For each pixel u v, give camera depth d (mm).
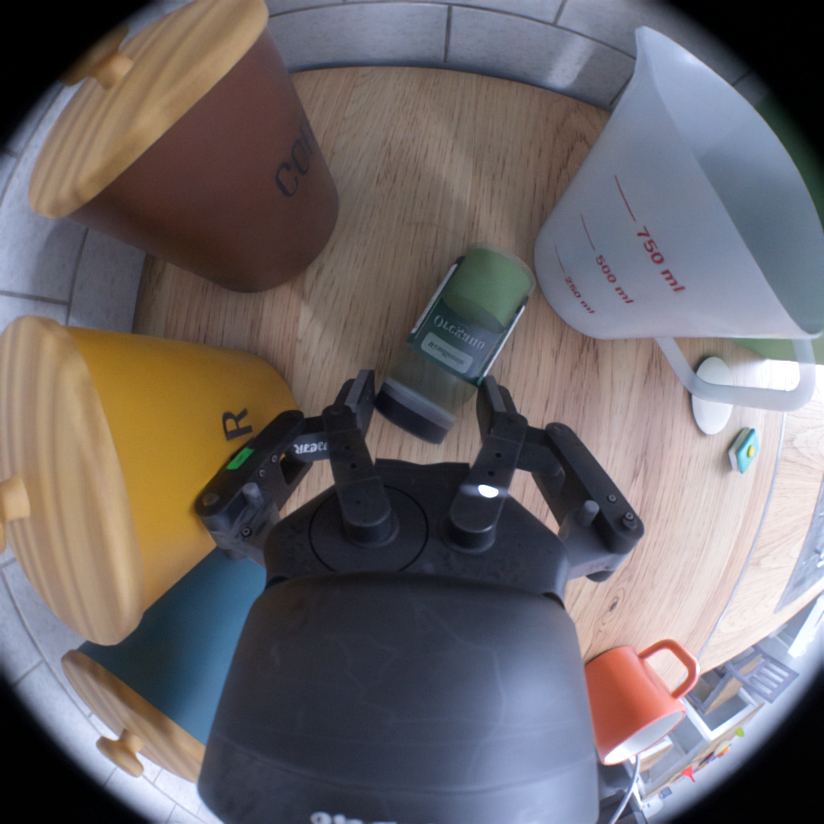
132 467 58
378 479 84
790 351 127
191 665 97
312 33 121
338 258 178
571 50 113
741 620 211
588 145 166
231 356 143
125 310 171
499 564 71
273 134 79
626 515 77
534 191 172
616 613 202
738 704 798
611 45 92
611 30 78
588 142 165
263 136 76
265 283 166
